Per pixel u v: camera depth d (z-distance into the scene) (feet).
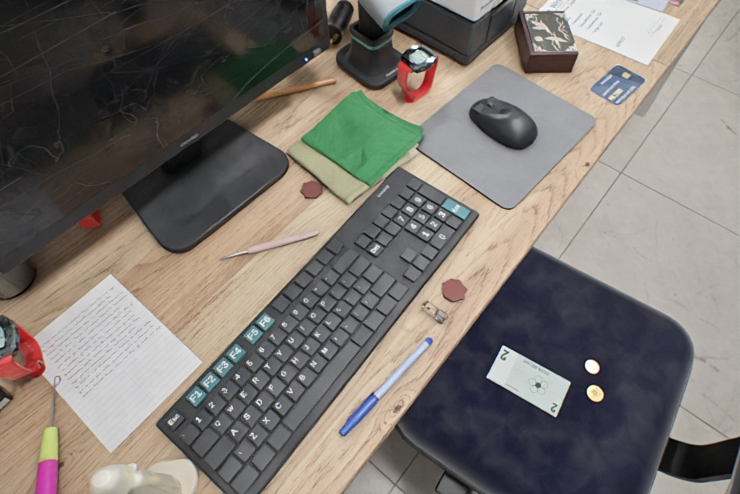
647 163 5.460
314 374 1.799
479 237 2.149
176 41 1.726
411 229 2.109
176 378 1.853
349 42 2.817
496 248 2.120
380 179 2.284
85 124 1.655
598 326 2.904
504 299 3.001
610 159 5.496
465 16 2.464
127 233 2.185
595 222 5.079
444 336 1.924
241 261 2.105
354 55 2.620
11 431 1.768
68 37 1.452
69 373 1.868
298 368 1.812
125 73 1.654
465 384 2.744
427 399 2.713
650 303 4.618
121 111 1.728
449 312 1.974
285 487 1.664
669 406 2.691
